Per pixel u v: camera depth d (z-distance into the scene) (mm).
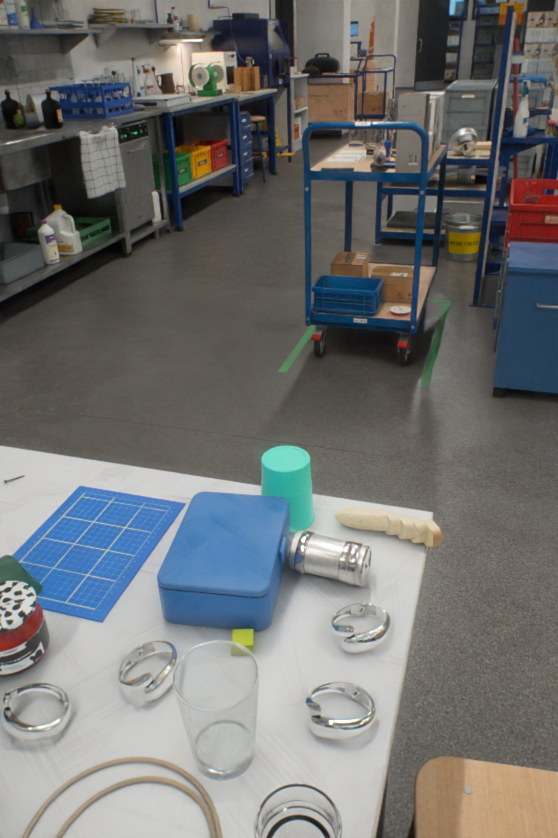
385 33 13871
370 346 3342
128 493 1026
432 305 3819
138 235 4974
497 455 2452
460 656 1668
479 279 3701
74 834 585
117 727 675
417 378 3017
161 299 4043
